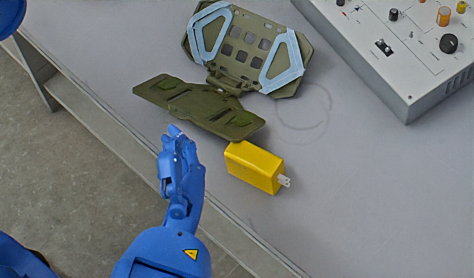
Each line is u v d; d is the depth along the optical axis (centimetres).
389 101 114.4
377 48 113.6
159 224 180.9
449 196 109.6
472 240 106.2
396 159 112.4
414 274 103.2
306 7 121.3
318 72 119.7
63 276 172.2
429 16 117.1
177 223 80.5
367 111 116.5
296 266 103.4
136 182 186.4
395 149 113.3
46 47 119.7
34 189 183.5
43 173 186.0
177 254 76.2
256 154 105.2
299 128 114.4
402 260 104.2
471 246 105.7
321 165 111.4
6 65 202.2
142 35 121.8
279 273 164.1
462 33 115.7
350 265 103.5
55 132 192.3
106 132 179.9
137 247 75.4
